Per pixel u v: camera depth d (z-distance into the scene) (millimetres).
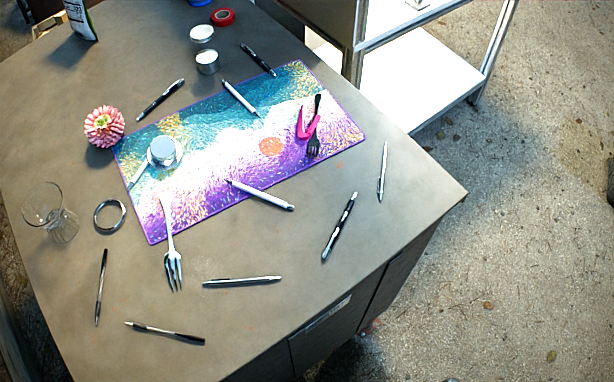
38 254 762
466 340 1595
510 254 1782
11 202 821
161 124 921
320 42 2057
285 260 769
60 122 935
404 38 2130
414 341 1601
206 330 702
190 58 1031
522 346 1568
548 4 2795
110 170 864
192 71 1007
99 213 812
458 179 1978
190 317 713
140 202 822
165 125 919
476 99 2149
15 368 1380
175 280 738
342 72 1255
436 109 1886
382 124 924
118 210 816
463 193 839
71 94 981
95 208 818
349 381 1526
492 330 1611
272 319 714
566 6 2813
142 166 853
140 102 959
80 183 847
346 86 979
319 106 936
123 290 733
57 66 1040
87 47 1073
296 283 747
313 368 1553
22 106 968
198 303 726
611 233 1820
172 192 834
